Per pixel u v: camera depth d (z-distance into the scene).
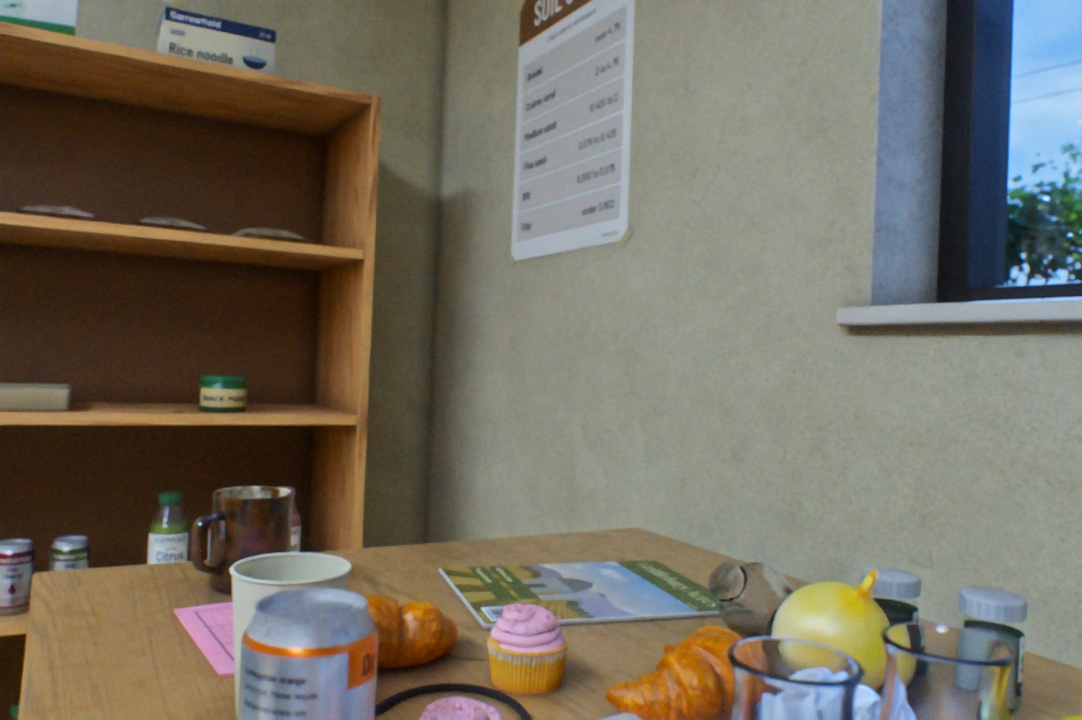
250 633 0.401
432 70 2.149
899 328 0.967
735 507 1.187
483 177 1.939
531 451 1.696
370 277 1.723
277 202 1.955
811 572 1.064
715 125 1.255
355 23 2.047
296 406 1.909
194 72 1.566
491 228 1.892
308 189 1.990
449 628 0.688
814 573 1.060
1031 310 0.812
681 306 1.307
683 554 1.107
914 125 1.038
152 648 0.680
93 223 1.475
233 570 0.555
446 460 2.056
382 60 2.083
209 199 1.881
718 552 1.213
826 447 1.052
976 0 1.032
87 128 1.758
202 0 1.873
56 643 0.681
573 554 1.081
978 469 0.877
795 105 1.118
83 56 1.500
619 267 1.455
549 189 1.673
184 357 1.860
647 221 1.391
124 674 0.624
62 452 1.745
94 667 0.634
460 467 1.985
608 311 1.479
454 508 2.005
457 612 0.814
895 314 0.945
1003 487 0.853
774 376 1.132
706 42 1.279
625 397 1.425
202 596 0.829
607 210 1.492
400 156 2.111
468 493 1.942
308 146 1.988
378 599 0.661
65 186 1.740
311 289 1.998
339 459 1.818
